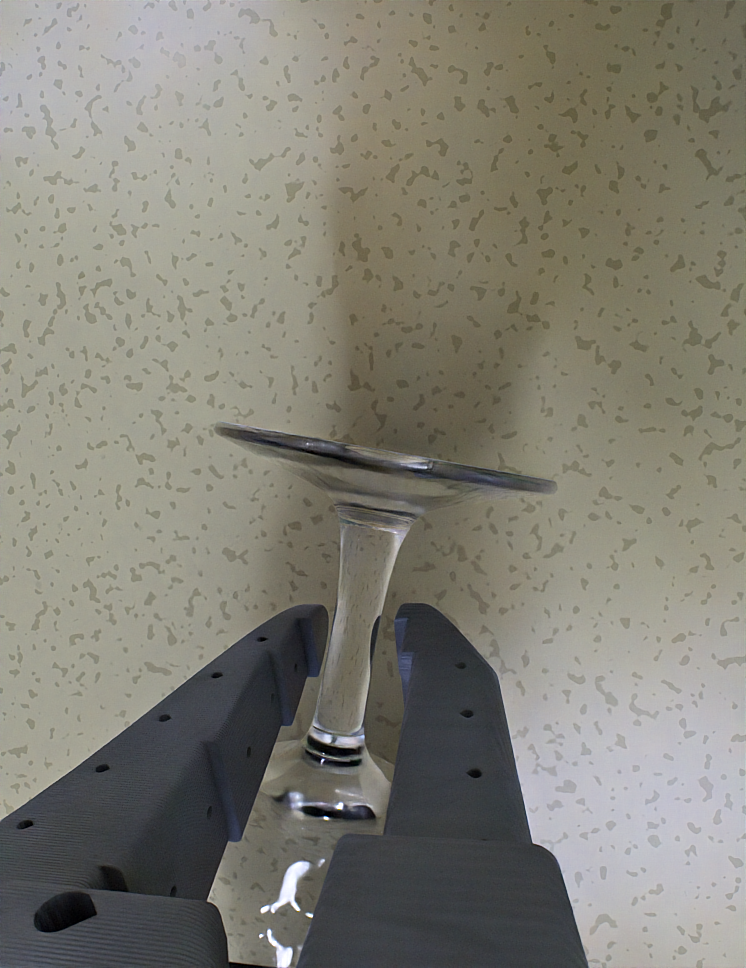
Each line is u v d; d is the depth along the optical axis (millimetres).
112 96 144
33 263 148
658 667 132
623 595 133
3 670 152
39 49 146
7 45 147
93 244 146
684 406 130
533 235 133
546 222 132
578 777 135
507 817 71
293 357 140
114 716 149
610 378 132
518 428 134
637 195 130
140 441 146
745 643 130
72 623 149
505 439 135
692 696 132
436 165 135
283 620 113
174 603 146
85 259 146
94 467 147
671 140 129
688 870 133
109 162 145
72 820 76
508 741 84
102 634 148
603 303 131
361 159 137
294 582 142
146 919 51
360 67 136
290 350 140
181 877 80
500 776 77
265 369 141
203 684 98
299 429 141
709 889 132
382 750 141
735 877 132
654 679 133
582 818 135
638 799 134
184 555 145
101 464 147
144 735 89
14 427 150
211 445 144
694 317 129
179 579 146
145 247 144
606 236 131
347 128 137
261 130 140
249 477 143
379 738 141
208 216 142
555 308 133
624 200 130
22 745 152
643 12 129
